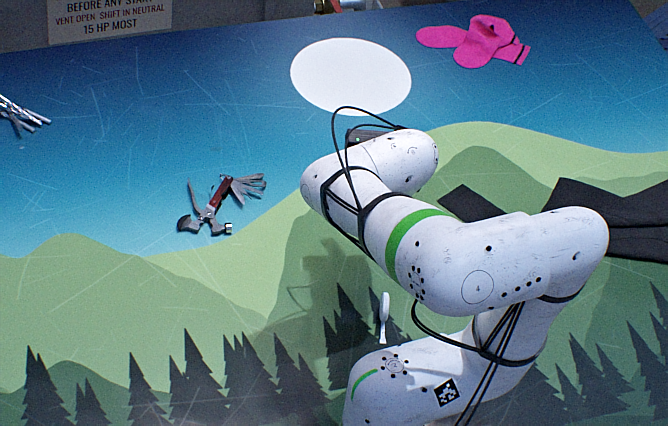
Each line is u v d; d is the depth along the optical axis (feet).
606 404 8.230
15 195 8.990
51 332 8.219
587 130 9.992
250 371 8.165
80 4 12.486
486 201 9.358
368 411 7.218
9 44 12.552
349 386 7.316
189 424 7.852
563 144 9.857
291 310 8.528
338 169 7.250
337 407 8.040
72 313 8.340
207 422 7.875
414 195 9.342
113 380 8.017
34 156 9.263
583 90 10.314
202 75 10.011
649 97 10.340
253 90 9.945
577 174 9.648
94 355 8.131
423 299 6.180
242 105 9.819
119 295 8.478
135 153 9.374
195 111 9.729
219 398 8.004
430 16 10.770
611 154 9.833
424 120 9.891
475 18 10.731
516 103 10.125
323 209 7.218
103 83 9.852
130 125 9.566
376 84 10.121
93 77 9.889
